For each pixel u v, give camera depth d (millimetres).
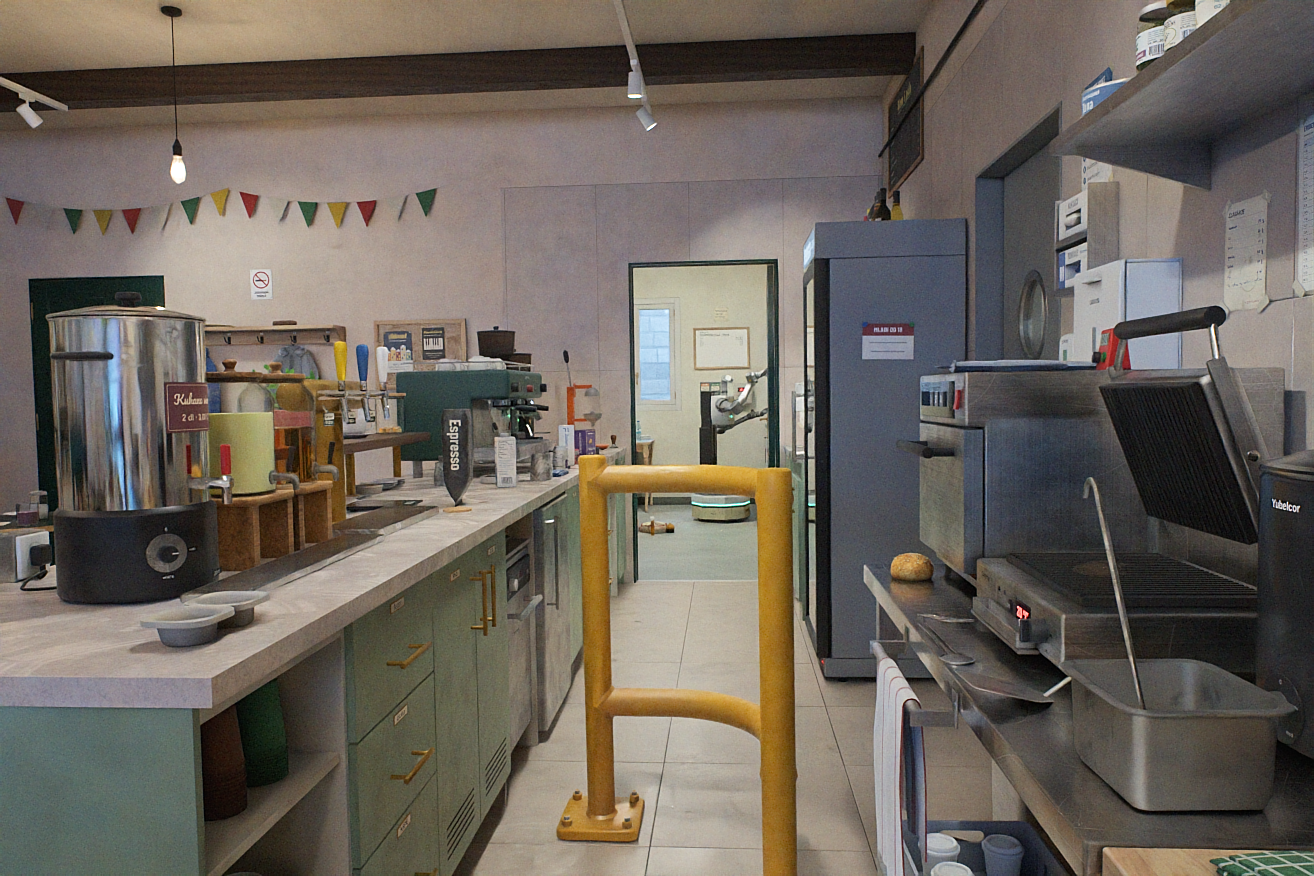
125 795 1243
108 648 1372
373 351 6397
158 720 1234
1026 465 1706
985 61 3671
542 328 6300
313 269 6400
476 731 2538
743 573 6606
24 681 1240
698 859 2576
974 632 1541
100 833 1249
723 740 3452
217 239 6441
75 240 6520
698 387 10628
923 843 1355
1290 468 989
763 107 6112
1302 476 965
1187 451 1361
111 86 5330
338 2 4492
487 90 5288
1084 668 1017
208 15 4620
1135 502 1695
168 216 6460
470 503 3143
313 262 6397
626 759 3287
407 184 6319
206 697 1222
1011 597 1474
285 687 1718
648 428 10696
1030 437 1703
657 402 10681
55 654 1344
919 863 2077
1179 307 2112
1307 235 1652
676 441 10679
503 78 5156
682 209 6187
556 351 6300
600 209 6228
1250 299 1835
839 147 6088
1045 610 1317
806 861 2556
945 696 3904
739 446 10627
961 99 4050
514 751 3377
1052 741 1063
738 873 2498
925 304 3977
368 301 6382
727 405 8843
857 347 4008
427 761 2125
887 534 4039
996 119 3534
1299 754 1014
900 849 1364
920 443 2025
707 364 10594
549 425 6331
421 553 2158
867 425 4022
